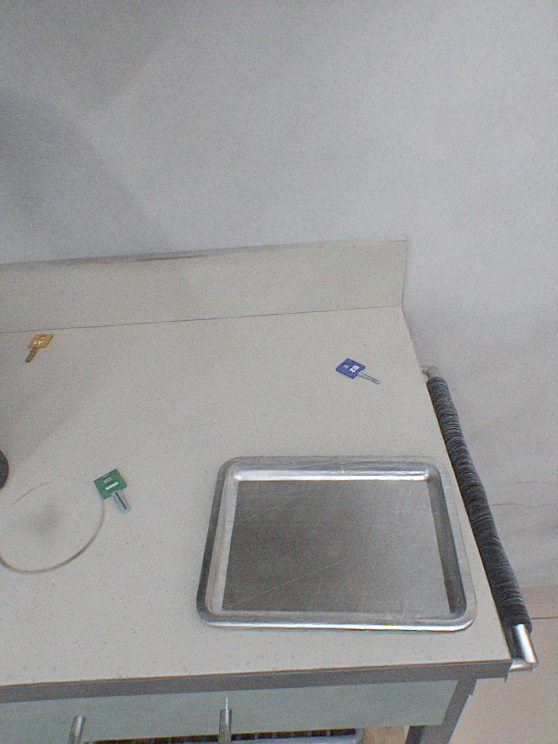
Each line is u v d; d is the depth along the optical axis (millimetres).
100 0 477
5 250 635
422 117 547
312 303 674
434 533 444
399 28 495
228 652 390
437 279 674
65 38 495
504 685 1136
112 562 449
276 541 448
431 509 460
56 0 477
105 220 613
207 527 466
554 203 612
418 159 575
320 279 651
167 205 603
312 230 626
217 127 549
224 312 680
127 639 402
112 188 589
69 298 662
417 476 484
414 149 568
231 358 629
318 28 494
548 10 490
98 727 464
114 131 550
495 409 832
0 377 632
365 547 438
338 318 671
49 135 551
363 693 424
